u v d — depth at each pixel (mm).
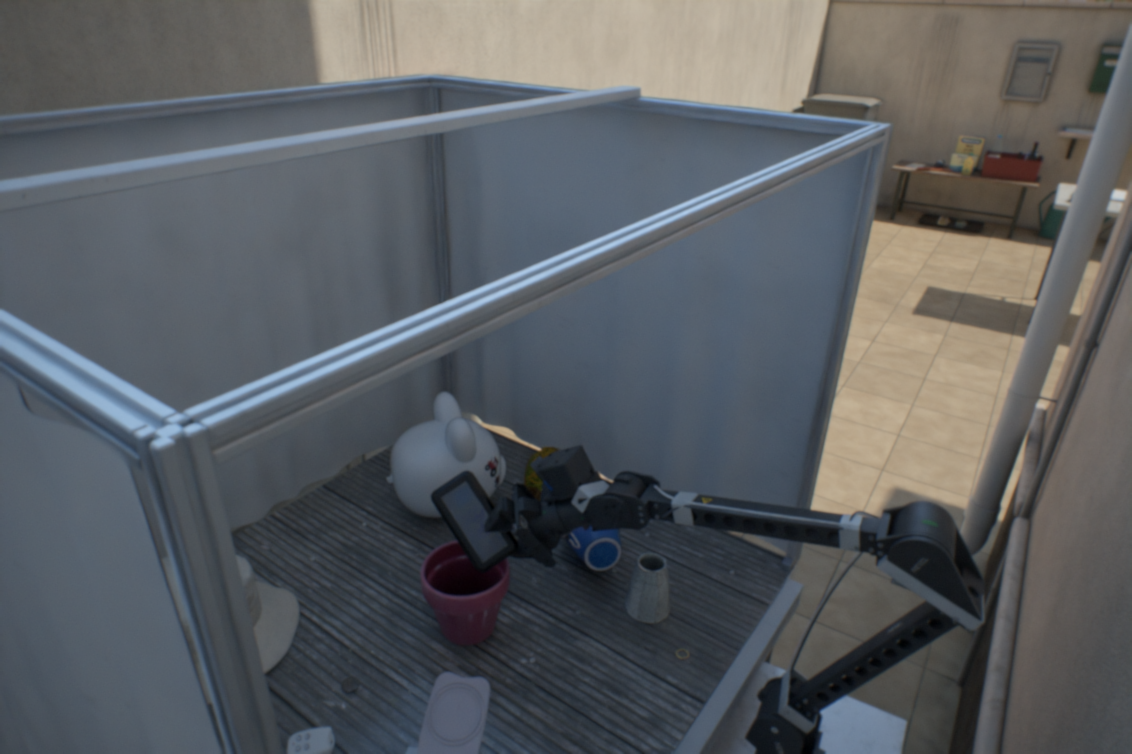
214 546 317
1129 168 5814
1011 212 6363
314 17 2258
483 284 1643
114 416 301
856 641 2249
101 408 307
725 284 1293
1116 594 844
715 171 1221
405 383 1736
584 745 1048
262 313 1354
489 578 1251
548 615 1265
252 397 323
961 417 3462
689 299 1334
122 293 1139
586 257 492
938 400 3604
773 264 1222
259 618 1194
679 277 1335
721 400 1376
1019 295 4903
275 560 1373
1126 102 1725
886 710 2034
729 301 1297
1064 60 5781
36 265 1043
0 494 380
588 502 1066
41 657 505
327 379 339
